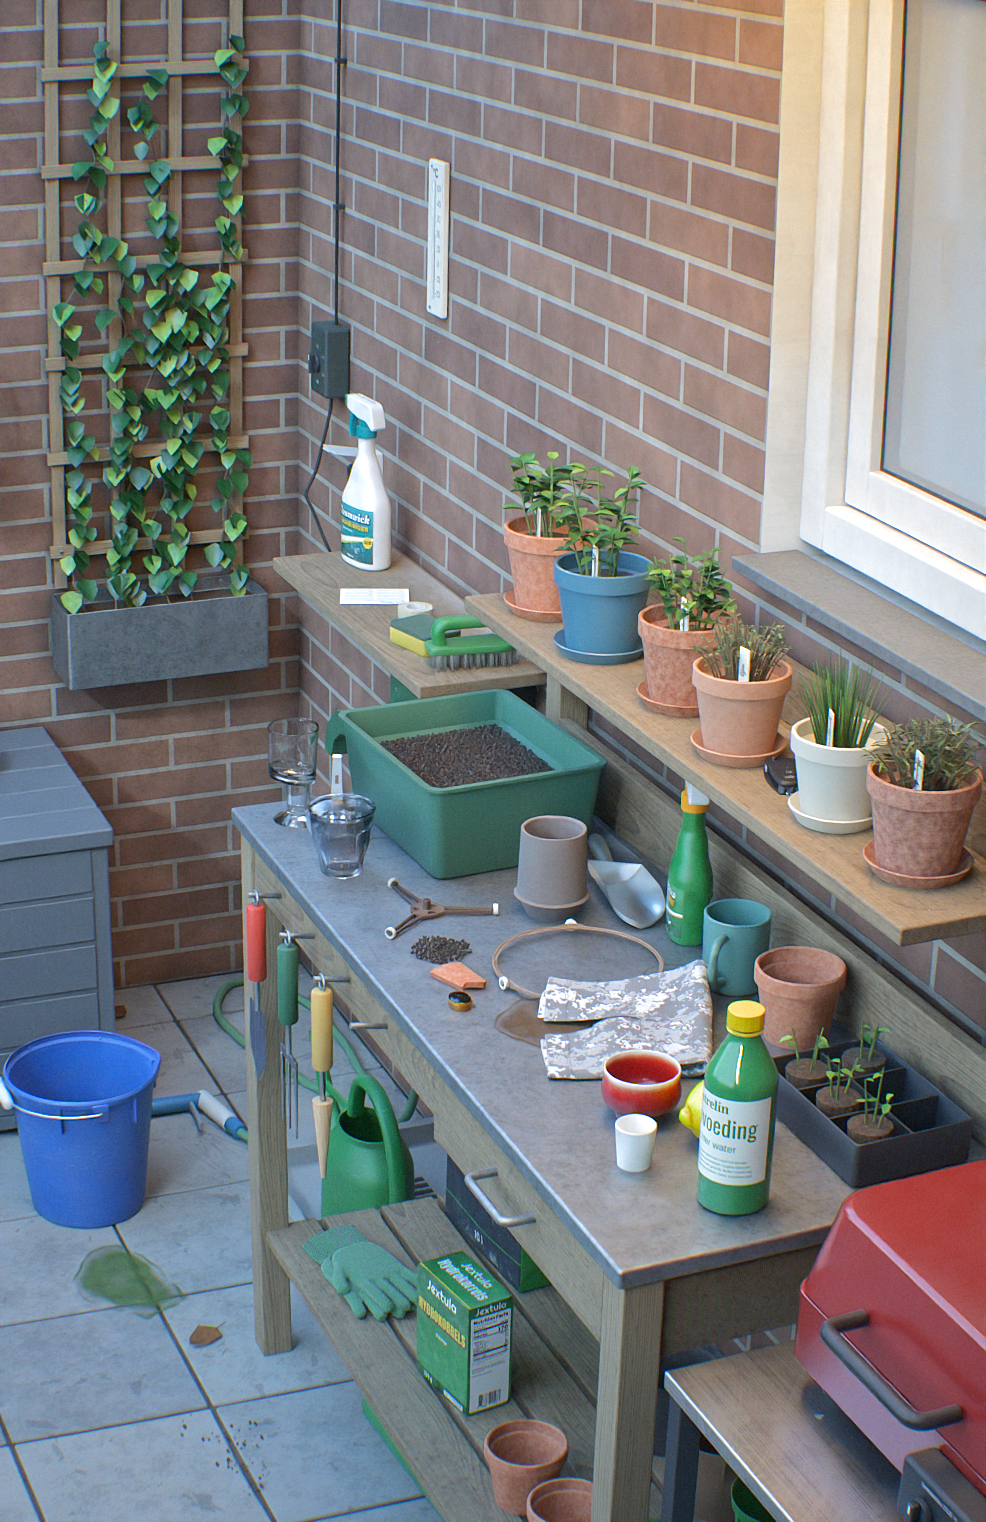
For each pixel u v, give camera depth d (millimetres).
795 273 2837
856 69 2717
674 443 3119
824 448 2873
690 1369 2325
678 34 2963
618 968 2920
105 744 4573
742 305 2908
